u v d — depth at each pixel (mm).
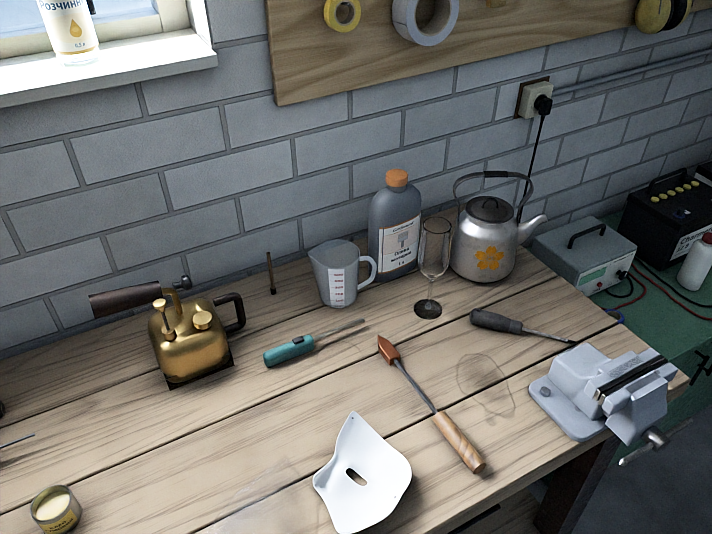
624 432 876
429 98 1221
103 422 956
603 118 1558
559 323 1125
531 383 997
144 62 889
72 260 1035
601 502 1750
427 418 961
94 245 1039
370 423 952
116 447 920
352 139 1184
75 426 950
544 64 1329
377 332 1110
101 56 910
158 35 985
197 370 1004
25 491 863
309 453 909
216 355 1005
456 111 1280
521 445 918
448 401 985
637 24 1339
